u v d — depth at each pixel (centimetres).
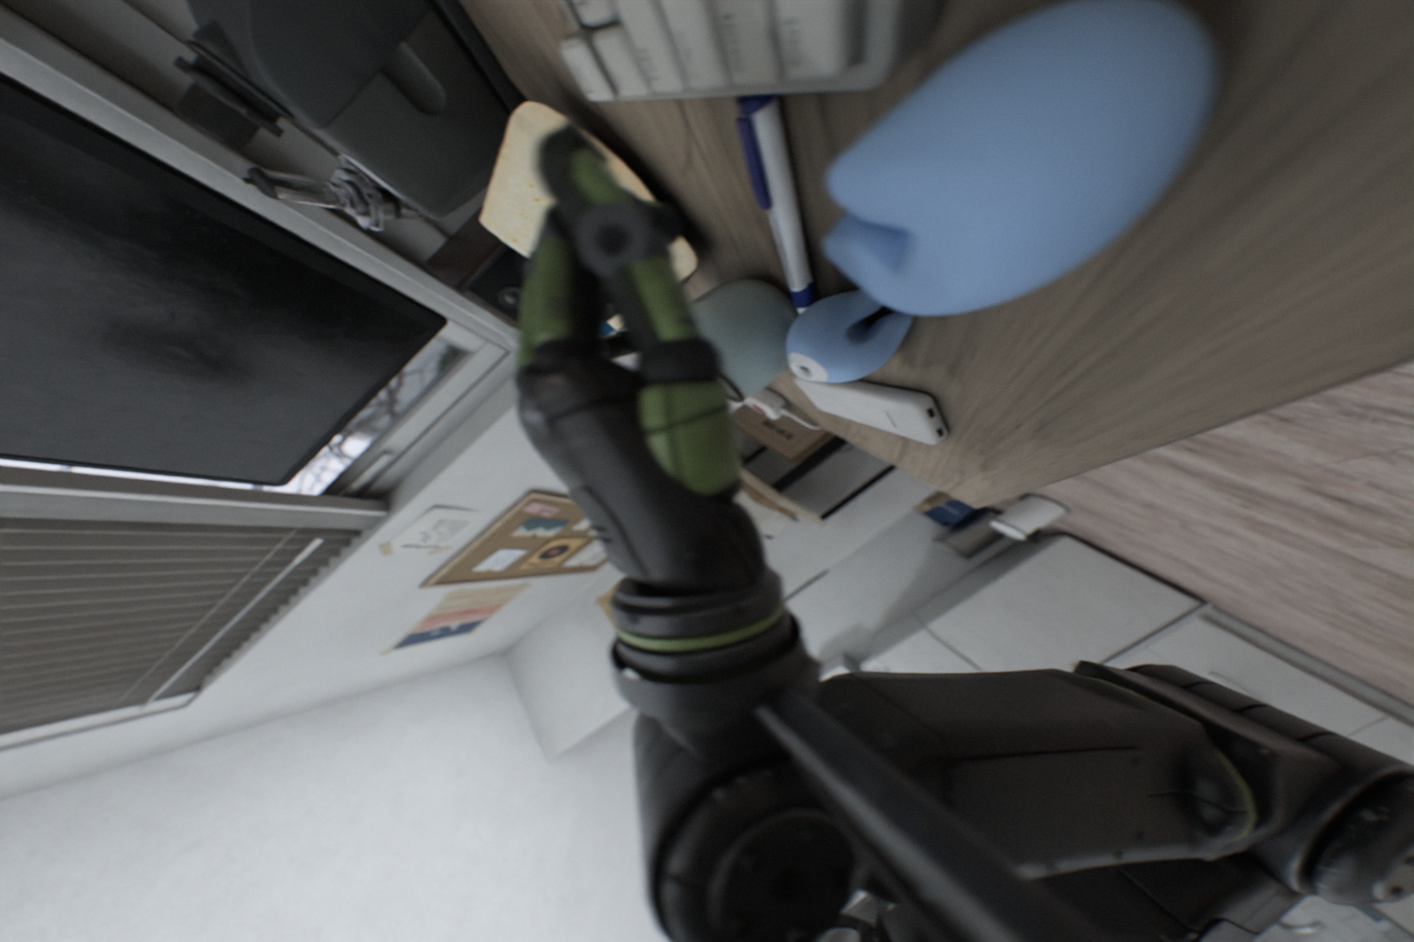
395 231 40.4
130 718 78.3
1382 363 8.1
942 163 6.0
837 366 17.8
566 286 8.1
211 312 25.6
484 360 67.7
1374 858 13.2
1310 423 69.1
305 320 28.6
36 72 28.8
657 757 10.1
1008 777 11.1
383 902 93.3
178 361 26.6
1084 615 175.3
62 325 22.6
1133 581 172.2
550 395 7.9
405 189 21.1
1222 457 88.6
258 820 92.7
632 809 151.7
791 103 11.2
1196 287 9.0
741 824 8.0
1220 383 10.8
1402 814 13.4
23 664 58.1
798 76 8.3
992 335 14.7
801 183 13.8
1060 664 173.0
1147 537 145.6
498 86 19.8
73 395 25.1
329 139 18.4
